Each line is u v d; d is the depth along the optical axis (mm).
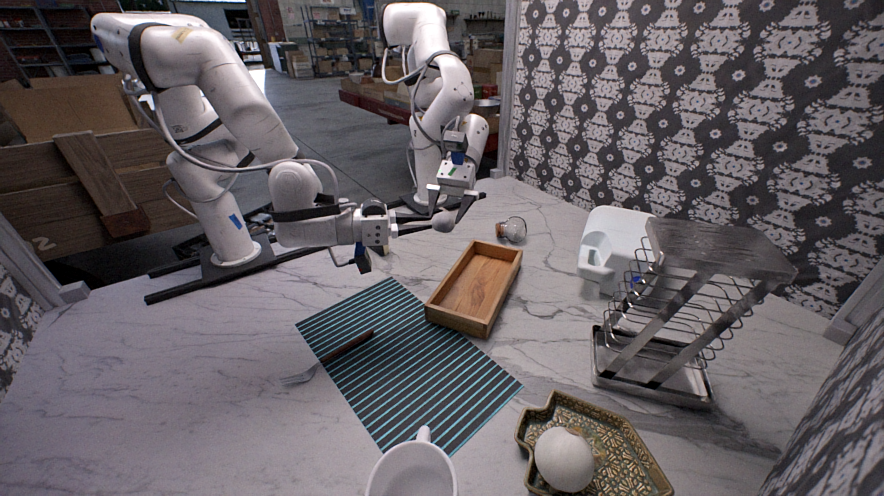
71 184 1123
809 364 682
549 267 961
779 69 722
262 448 553
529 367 681
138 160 1198
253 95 575
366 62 11272
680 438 562
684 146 917
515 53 1274
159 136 1204
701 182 911
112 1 9550
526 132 1371
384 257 1008
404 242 1077
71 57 9257
